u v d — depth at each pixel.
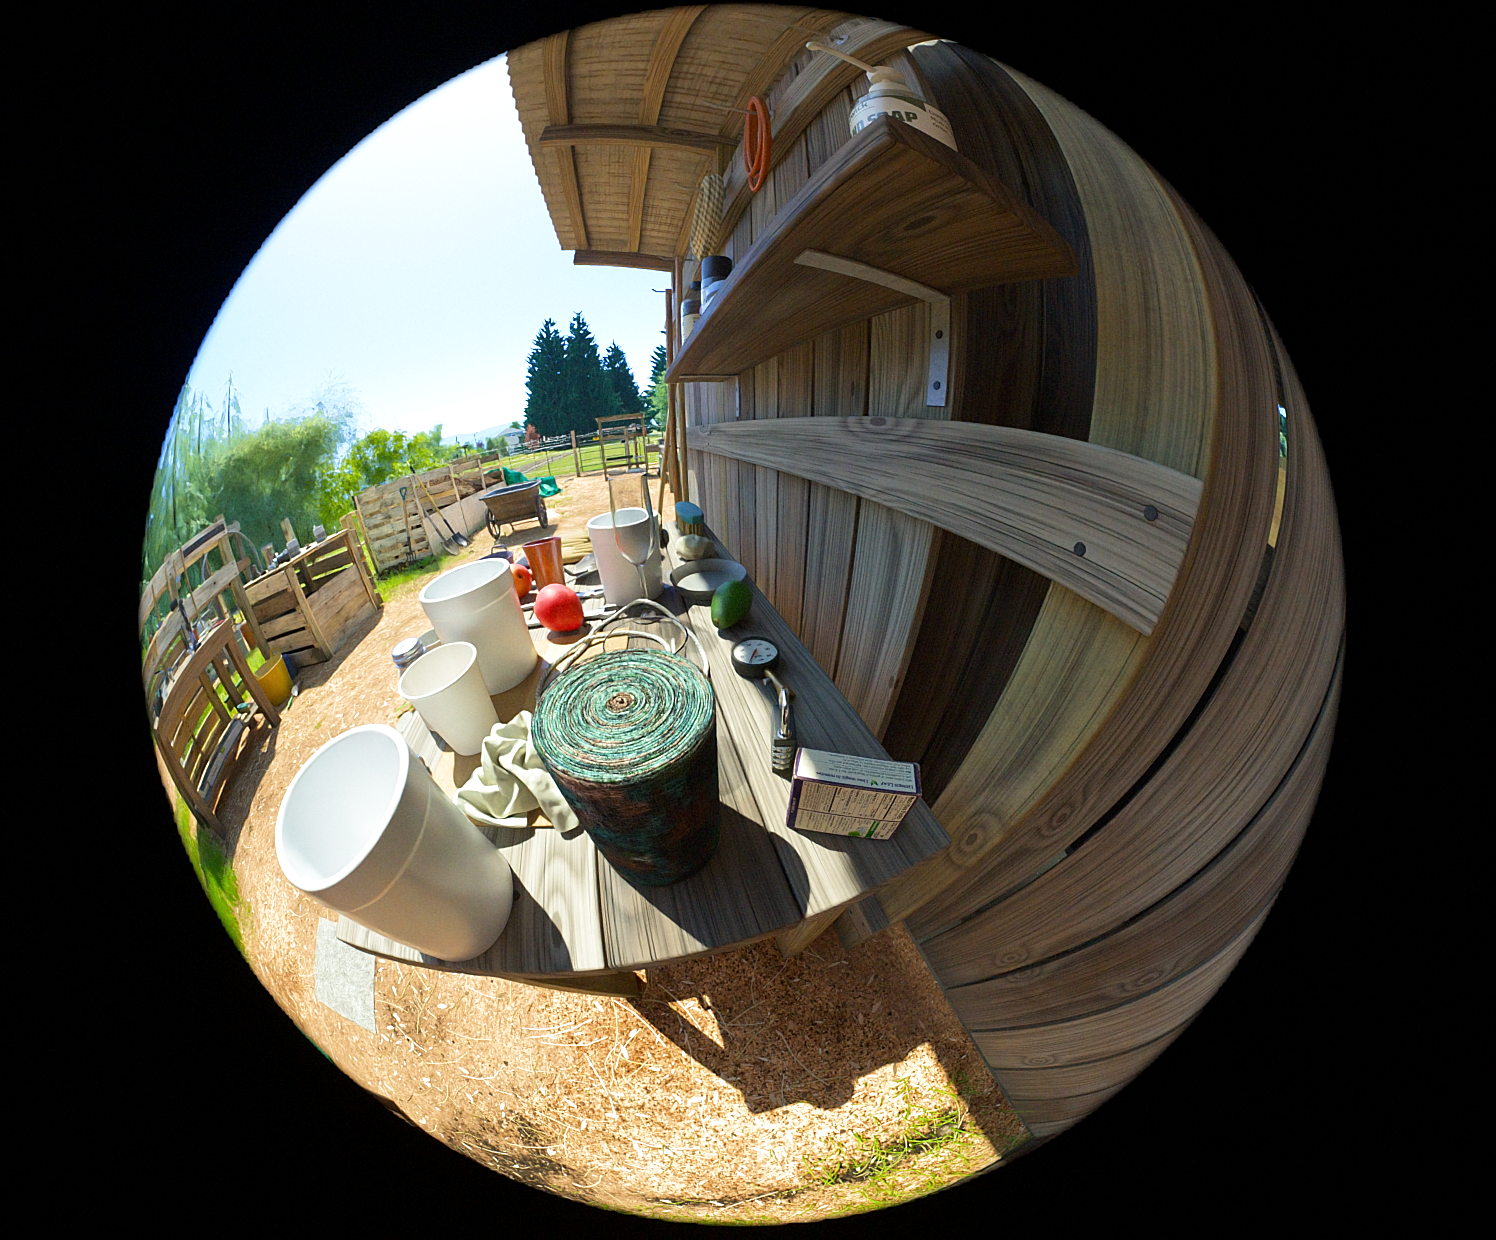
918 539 0.334
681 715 0.161
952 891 0.503
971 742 0.474
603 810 0.137
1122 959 0.133
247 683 0.755
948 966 0.478
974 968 0.403
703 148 0.463
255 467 3.495
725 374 0.737
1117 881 0.196
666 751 0.142
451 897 0.117
